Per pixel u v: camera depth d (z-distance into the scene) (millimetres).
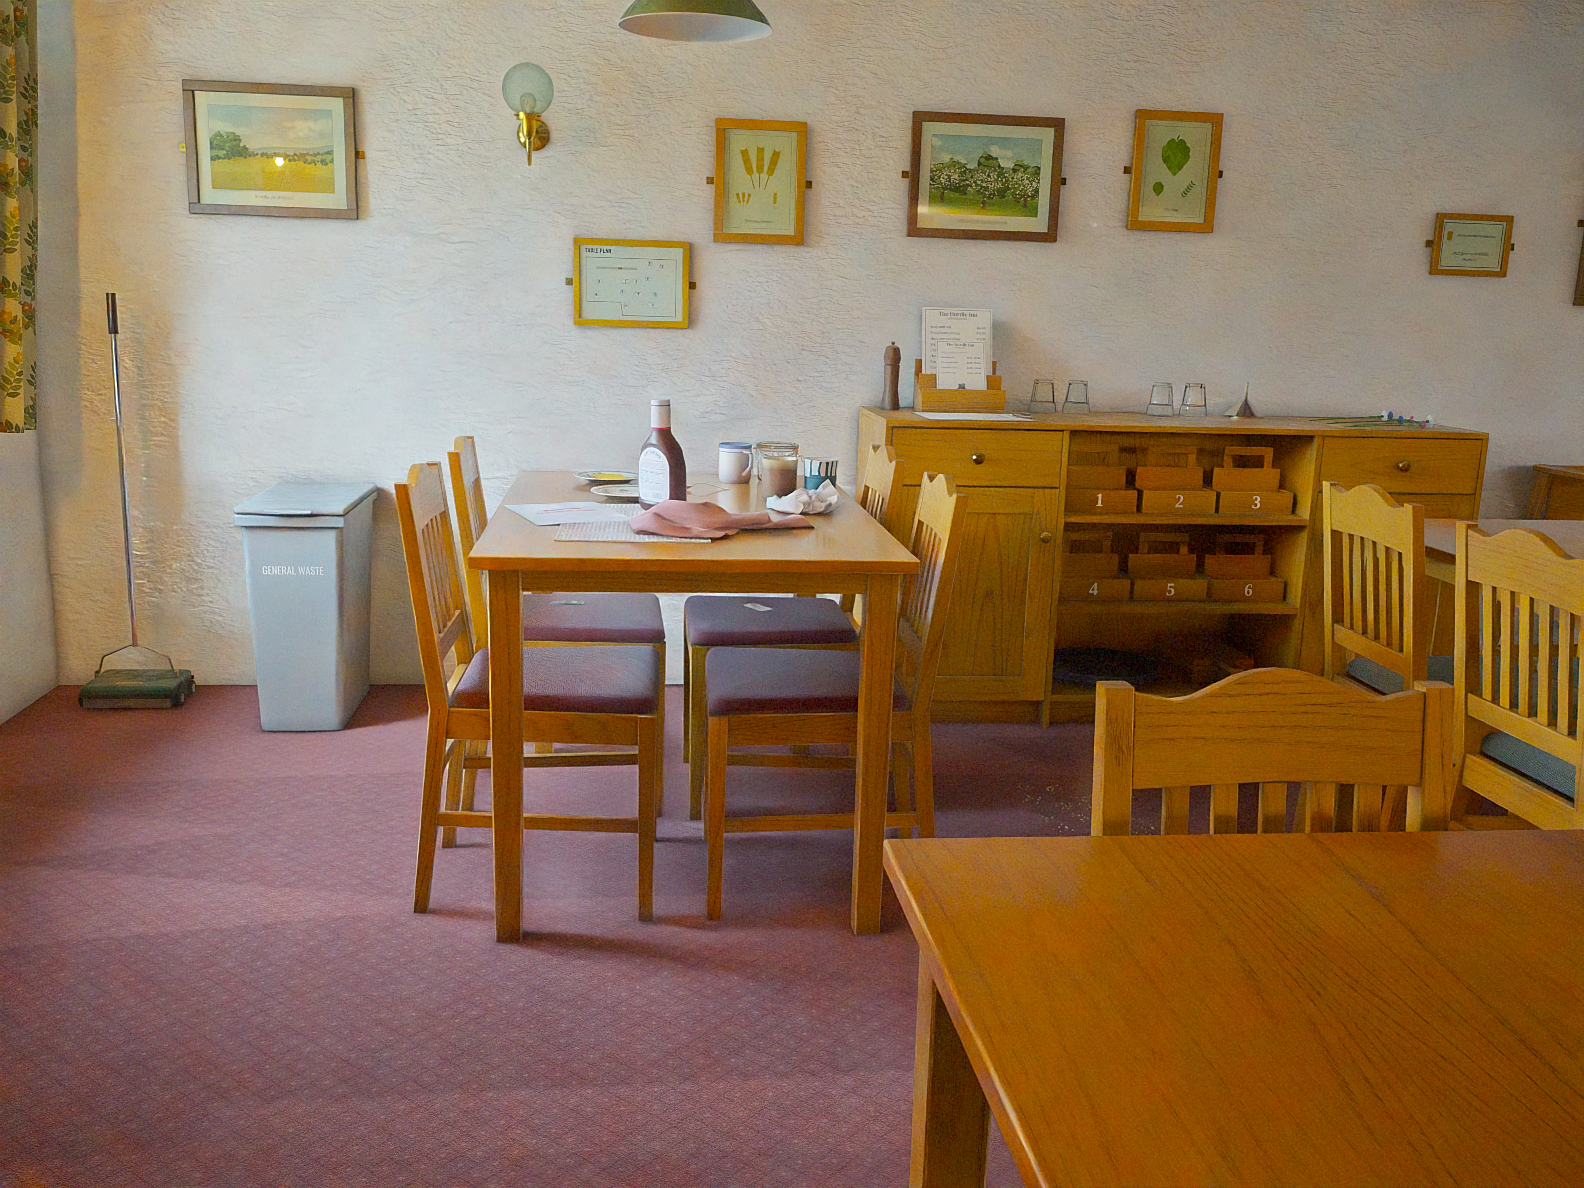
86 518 4072
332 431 4100
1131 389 4343
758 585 2527
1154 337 4316
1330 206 4294
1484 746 2574
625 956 2576
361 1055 2218
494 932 2655
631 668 2815
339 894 2799
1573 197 4374
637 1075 2187
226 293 3987
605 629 3181
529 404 4146
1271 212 4276
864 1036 2324
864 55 4048
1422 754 1382
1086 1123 801
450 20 3904
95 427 4022
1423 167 4301
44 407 3995
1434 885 1152
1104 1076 851
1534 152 4330
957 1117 1183
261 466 4097
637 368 4158
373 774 3489
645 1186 1916
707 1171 1953
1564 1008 953
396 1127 2032
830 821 2741
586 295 4087
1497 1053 892
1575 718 2808
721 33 2832
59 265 3920
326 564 3691
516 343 4105
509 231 4038
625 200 4057
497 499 4194
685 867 2984
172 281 3963
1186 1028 910
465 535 3106
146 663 4177
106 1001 2358
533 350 4114
